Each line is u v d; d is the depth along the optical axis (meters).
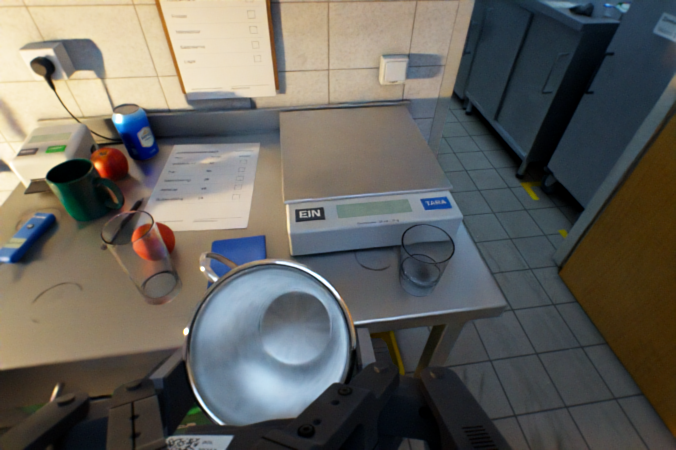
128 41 0.776
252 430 0.097
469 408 0.099
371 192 0.663
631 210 1.321
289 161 0.728
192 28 0.767
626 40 1.513
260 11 0.764
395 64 0.863
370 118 0.862
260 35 0.796
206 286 0.595
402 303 0.579
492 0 2.340
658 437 1.239
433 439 0.113
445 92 0.973
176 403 0.136
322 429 0.086
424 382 0.113
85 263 0.624
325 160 0.733
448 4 0.821
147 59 0.806
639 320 1.327
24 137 0.886
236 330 0.189
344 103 0.951
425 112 1.007
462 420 0.094
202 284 0.597
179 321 0.548
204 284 0.597
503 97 2.340
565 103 1.907
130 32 0.765
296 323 0.217
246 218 0.710
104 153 0.760
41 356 0.505
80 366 0.515
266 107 0.926
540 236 1.920
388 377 0.118
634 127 1.511
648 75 1.434
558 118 1.969
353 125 0.837
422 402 0.113
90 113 0.870
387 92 0.948
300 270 0.149
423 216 0.631
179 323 0.545
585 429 1.252
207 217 0.709
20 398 0.598
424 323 0.582
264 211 0.728
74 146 0.736
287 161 0.728
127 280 0.600
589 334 1.513
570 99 1.895
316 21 0.804
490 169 2.349
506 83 2.271
